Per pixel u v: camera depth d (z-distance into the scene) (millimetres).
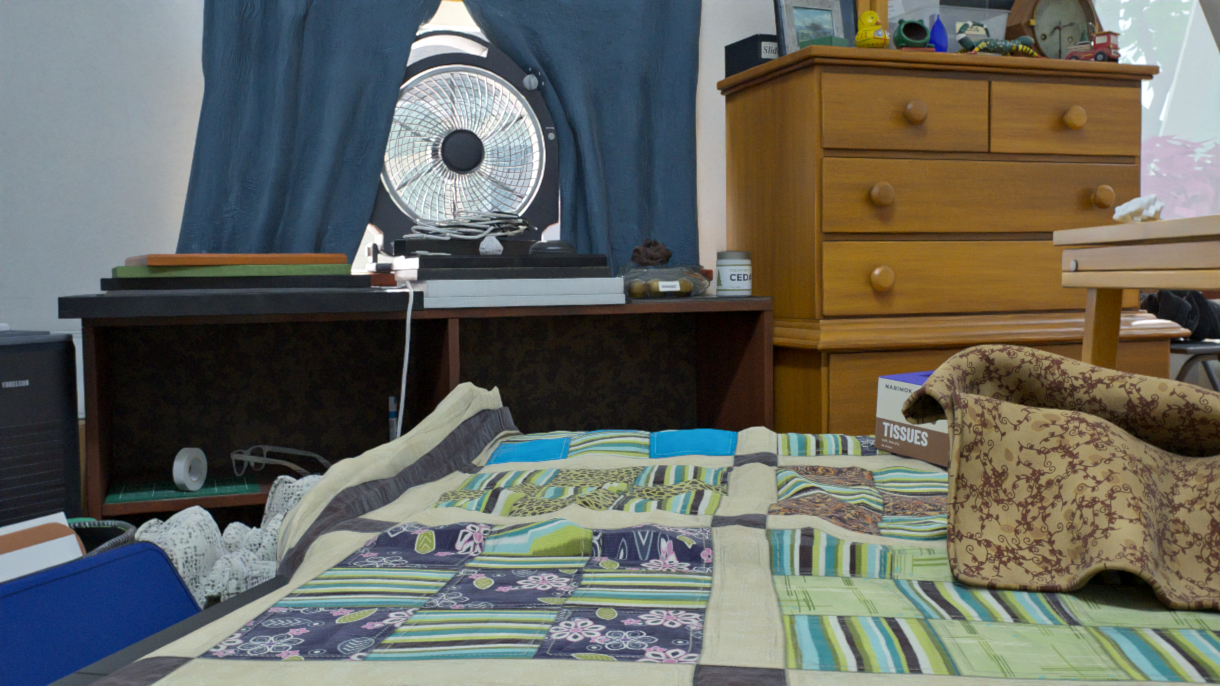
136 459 2194
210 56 2231
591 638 708
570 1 2500
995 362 959
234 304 1760
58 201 2253
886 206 2200
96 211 2276
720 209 2722
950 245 2284
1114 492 808
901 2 2678
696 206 2576
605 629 726
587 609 770
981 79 2301
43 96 2236
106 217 2282
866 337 2153
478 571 874
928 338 2190
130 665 678
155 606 1042
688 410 2570
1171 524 817
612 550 918
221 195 2252
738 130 2484
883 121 2221
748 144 2442
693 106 2575
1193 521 818
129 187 2294
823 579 838
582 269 2166
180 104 2318
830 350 2118
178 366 2211
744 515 989
